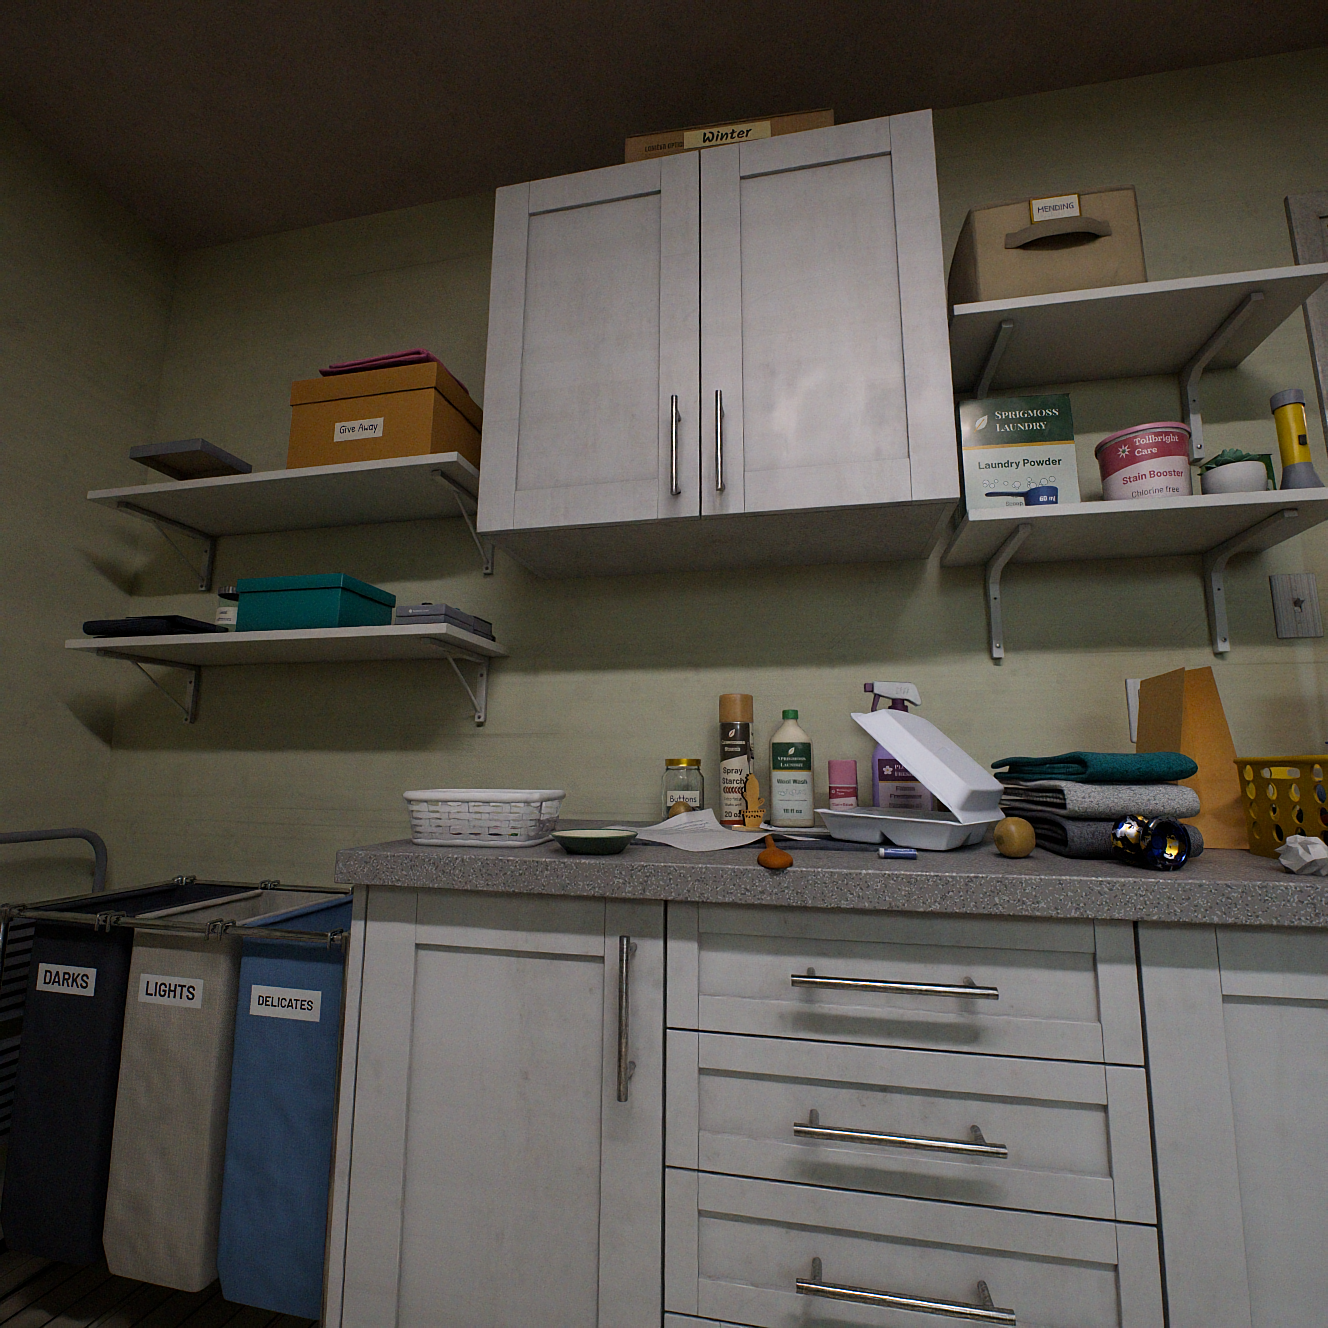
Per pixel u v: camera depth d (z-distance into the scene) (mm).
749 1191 716
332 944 1073
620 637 1436
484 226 1679
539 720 1445
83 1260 1091
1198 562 1223
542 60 1372
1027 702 1248
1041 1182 662
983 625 1285
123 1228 1074
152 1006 1125
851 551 1283
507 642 1489
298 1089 1048
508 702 1467
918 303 1086
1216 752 928
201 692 1643
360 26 1305
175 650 1426
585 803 1396
